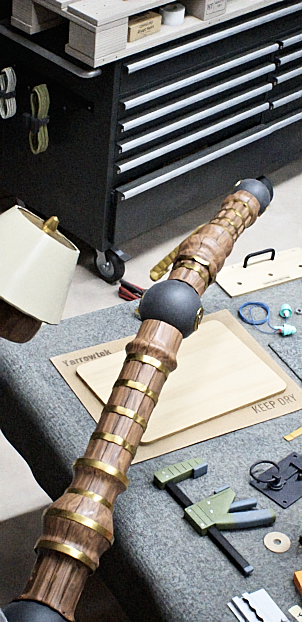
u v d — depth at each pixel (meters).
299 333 3.163
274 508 2.665
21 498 3.711
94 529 2.241
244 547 2.568
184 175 4.558
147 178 4.399
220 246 2.608
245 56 4.475
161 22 4.161
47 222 1.955
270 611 2.437
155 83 4.219
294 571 2.528
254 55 4.502
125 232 4.467
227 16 4.287
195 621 2.416
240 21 4.392
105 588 3.464
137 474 2.712
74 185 4.433
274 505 2.672
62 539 2.238
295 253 3.437
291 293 3.300
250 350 3.065
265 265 3.378
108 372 2.953
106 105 4.133
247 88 4.634
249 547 2.570
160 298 2.457
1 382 3.002
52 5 3.944
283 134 4.970
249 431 2.853
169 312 2.448
